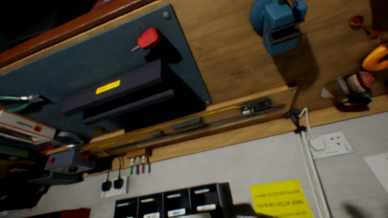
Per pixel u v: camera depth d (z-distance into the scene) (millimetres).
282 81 527
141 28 323
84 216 815
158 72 367
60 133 605
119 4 299
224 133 813
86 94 425
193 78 462
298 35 292
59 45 335
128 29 321
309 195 614
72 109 418
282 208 618
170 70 426
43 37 338
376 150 619
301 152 688
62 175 830
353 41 422
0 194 914
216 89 521
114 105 462
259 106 579
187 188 623
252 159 733
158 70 370
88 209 843
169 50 374
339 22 370
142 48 331
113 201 839
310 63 472
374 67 472
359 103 552
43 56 351
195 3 299
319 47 425
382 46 430
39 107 485
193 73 445
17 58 348
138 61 389
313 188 549
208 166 778
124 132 661
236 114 640
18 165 822
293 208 609
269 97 565
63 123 572
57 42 329
